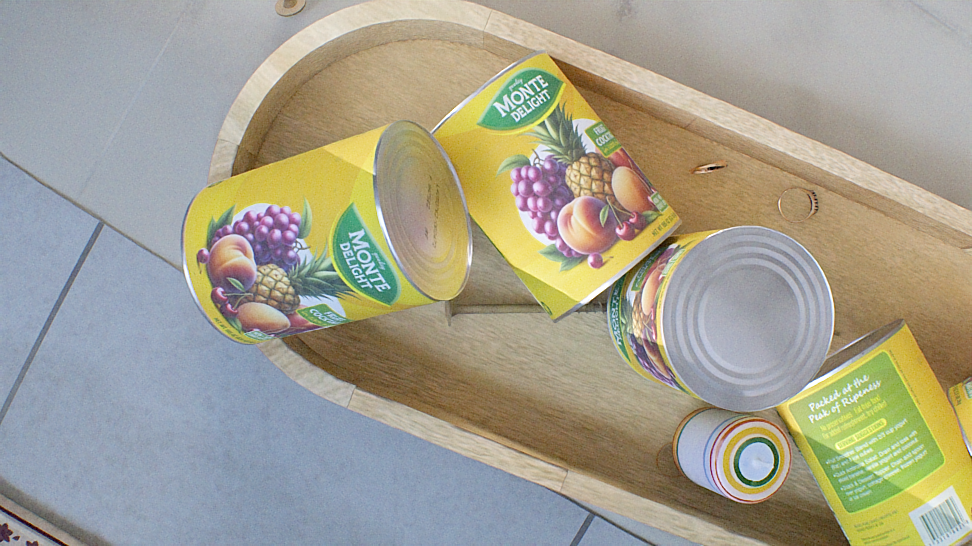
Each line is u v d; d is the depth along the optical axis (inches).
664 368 17.06
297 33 19.31
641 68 19.26
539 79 18.08
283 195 16.48
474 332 20.56
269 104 19.82
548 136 17.78
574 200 17.70
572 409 20.49
